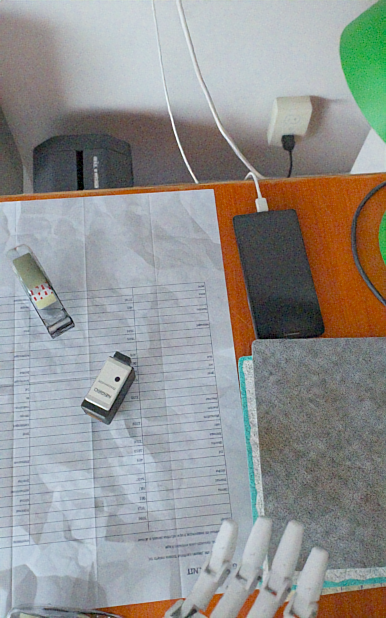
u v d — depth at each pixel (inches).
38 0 37.13
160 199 26.22
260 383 22.89
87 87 44.53
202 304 24.47
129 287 24.59
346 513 21.28
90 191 26.22
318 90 47.49
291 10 39.87
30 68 42.22
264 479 21.58
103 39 40.50
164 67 43.47
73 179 43.14
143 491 21.65
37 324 23.81
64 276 24.64
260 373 23.04
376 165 62.76
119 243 25.32
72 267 24.80
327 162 57.07
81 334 23.74
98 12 38.42
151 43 41.25
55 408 22.61
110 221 25.69
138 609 20.24
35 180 44.29
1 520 21.06
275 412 22.51
